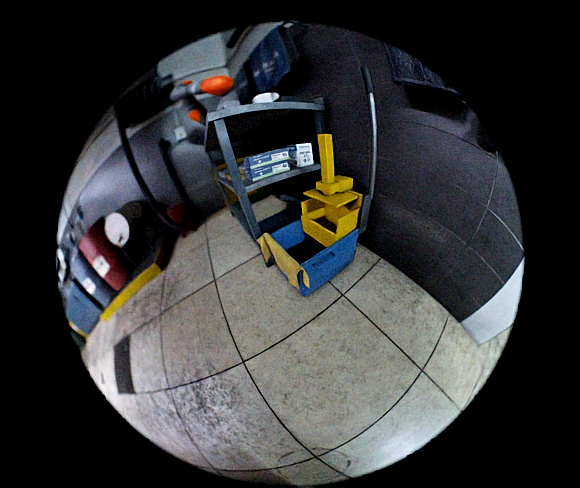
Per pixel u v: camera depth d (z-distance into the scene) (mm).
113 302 679
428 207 374
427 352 315
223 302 742
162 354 480
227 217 1591
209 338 582
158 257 1090
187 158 1202
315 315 613
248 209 601
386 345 428
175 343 548
